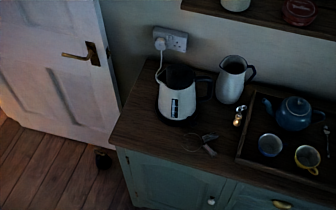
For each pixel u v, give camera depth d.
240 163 1.247
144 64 1.526
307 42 1.226
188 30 1.358
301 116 1.229
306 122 1.240
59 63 1.565
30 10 1.323
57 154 2.238
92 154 2.235
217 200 1.518
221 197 1.471
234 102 1.395
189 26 1.339
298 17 0.955
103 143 2.203
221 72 1.300
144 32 1.447
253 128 1.328
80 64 1.525
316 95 1.439
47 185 2.116
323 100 1.451
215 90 1.400
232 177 1.231
